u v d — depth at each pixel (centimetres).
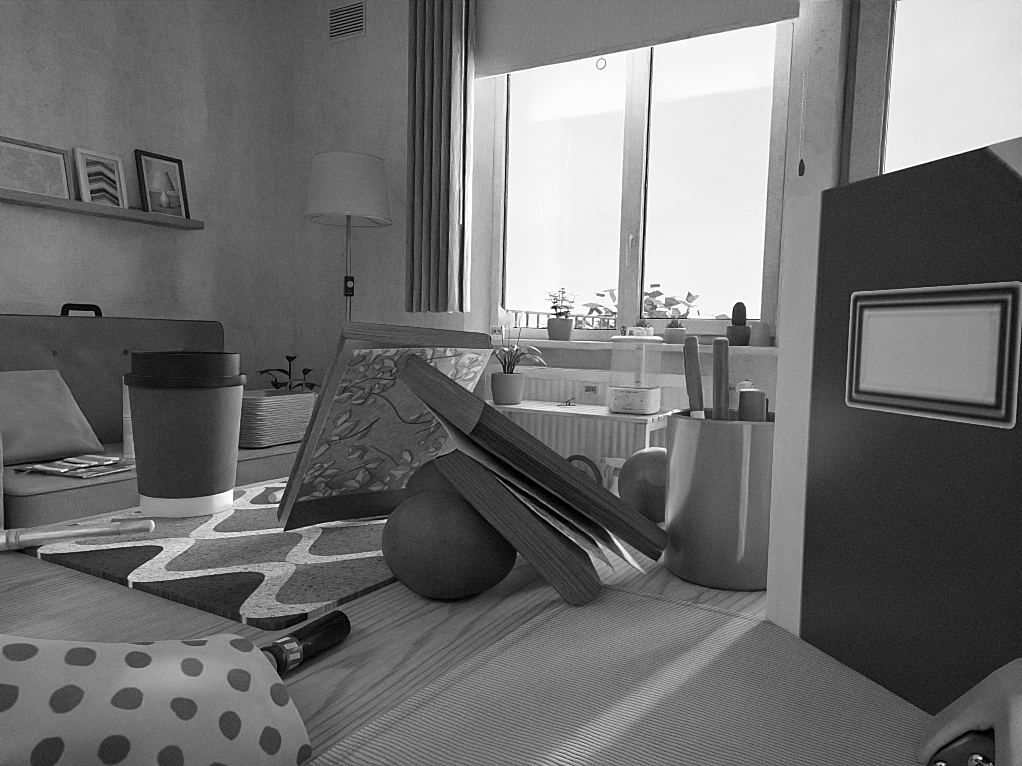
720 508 43.9
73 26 291.1
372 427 50.3
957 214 28.0
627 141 313.9
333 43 368.5
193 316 341.8
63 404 255.0
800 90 259.2
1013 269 25.9
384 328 47.3
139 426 55.9
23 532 47.8
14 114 275.2
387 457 53.4
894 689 31.3
